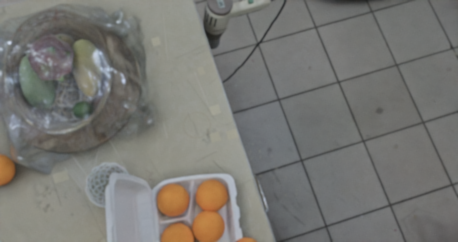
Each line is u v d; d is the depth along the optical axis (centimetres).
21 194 107.0
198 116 113.5
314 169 193.3
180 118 113.2
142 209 101.9
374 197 190.3
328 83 205.2
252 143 196.2
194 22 121.2
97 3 122.4
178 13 122.0
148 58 117.9
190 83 116.1
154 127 112.4
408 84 205.7
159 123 112.8
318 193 190.3
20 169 108.7
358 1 218.0
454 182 192.8
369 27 213.9
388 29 213.8
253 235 105.1
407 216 188.2
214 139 111.8
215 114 113.7
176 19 121.4
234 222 102.6
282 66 207.2
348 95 203.6
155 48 118.8
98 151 110.4
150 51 118.5
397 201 189.9
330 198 189.8
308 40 211.4
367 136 198.1
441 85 205.8
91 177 108.5
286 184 191.2
